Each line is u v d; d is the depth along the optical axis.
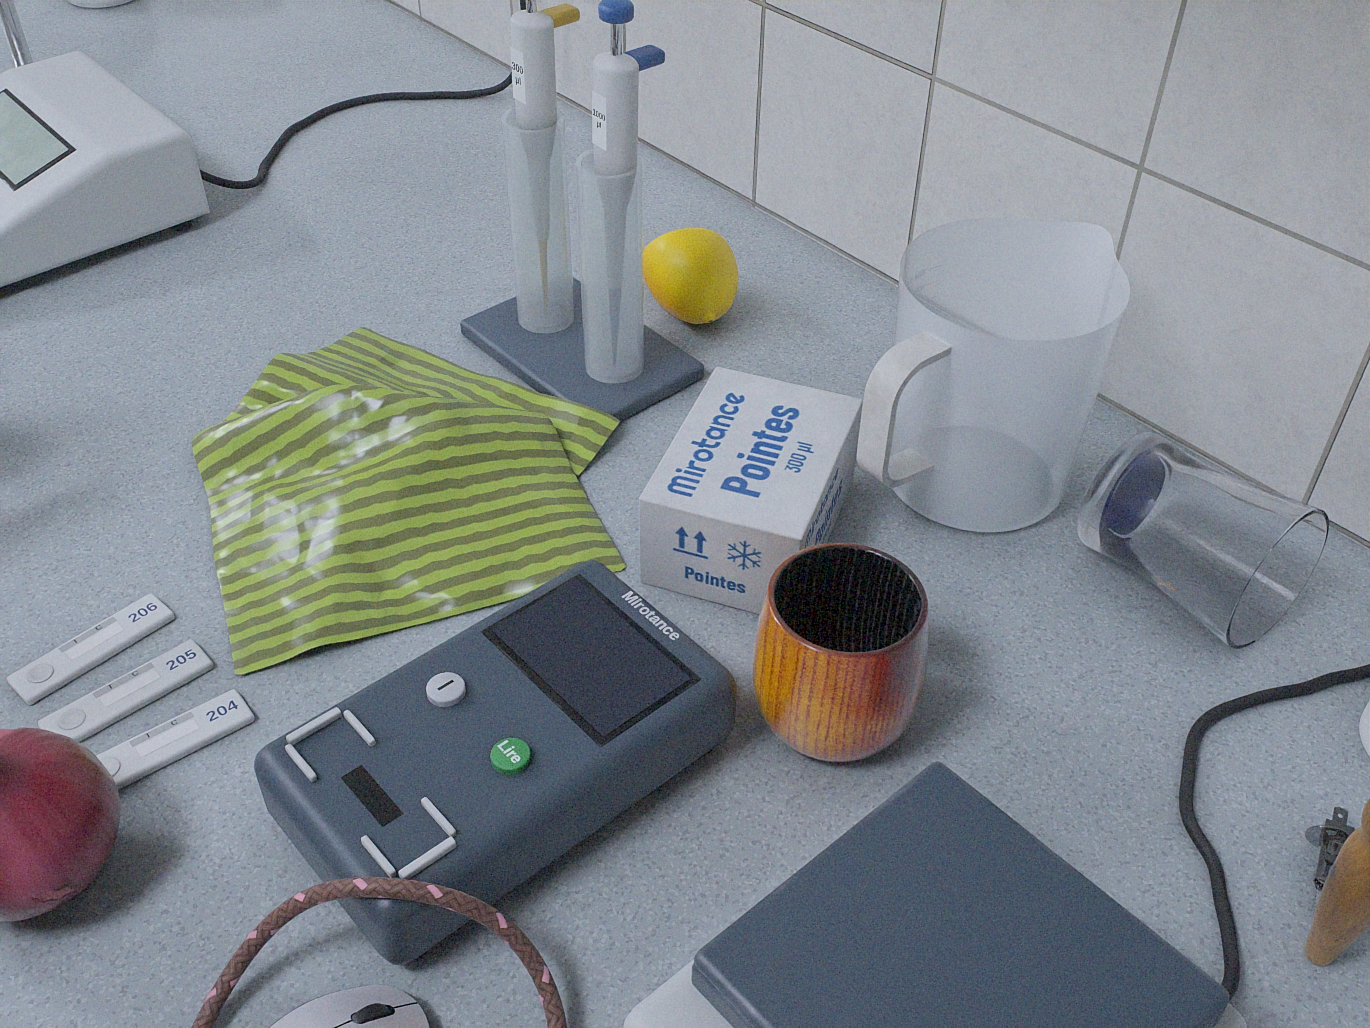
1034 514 0.741
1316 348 0.715
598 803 0.573
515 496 0.743
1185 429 0.803
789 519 0.664
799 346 0.877
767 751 0.634
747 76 0.957
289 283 0.926
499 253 0.957
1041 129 0.786
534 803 0.552
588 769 0.565
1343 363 0.707
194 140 1.078
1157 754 0.635
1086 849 0.596
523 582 0.707
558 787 0.558
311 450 0.751
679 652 0.612
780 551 0.664
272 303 0.907
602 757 0.569
